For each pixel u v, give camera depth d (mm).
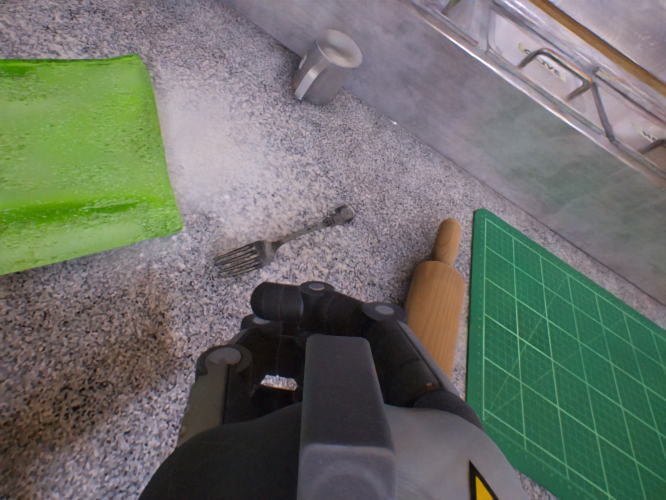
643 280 657
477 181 637
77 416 269
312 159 495
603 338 554
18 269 285
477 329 461
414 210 529
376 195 512
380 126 601
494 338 465
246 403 133
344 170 511
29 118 349
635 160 555
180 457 88
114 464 265
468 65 526
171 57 482
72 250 304
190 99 459
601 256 655
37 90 362
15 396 262
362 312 151
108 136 369
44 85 367
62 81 380
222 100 480
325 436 60
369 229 474
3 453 248
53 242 299
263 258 385
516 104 538
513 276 542
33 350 277
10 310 283
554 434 431
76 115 369
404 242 488
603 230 621
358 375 74
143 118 395
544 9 700
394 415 87
